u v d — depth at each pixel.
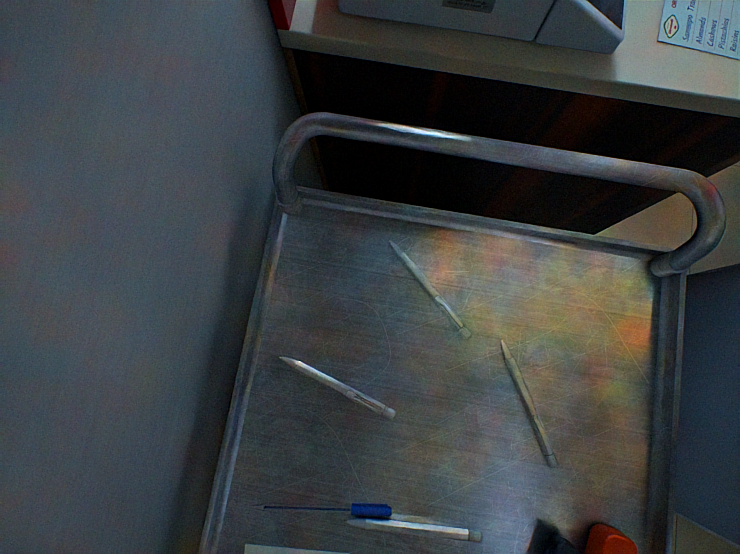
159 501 0.399
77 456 0.269
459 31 0.487
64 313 0.237
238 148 0.443
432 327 0.472
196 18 0.320
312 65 0.541
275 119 0.549
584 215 0.867
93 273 0.255
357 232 0.490
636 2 0.492
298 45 0.508
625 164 0.409
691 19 0.486
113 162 0.256
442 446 0.451
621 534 0.415
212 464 0.532
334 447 0.452
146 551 0.389
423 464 0.449
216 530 0.437
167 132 0.308
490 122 0.597
